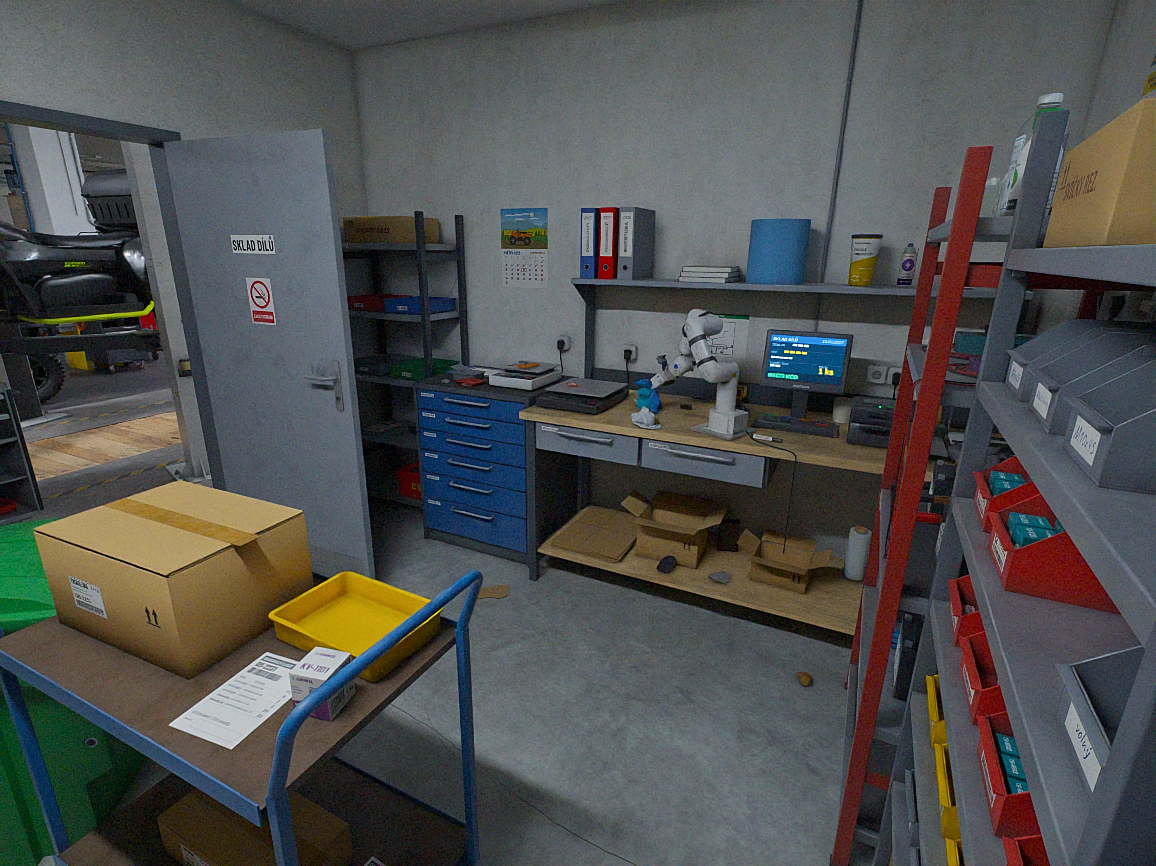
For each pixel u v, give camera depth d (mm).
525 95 3047
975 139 2291
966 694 998
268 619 1307
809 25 2432
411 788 1847
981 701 923
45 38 2236
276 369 2691
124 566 1141
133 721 1057
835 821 1759
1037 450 733
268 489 2948
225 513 1338
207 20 2724
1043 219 1100
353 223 3322
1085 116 2140
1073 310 1915
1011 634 770
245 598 1246
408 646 1217
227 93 2846
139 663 1203
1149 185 650
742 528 3135
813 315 2708
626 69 2793
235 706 1090
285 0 2761
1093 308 1668
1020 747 624
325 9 2855
